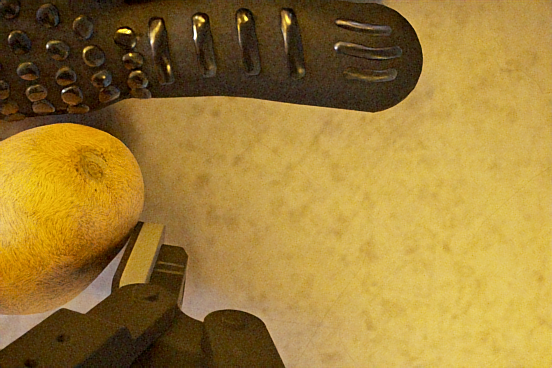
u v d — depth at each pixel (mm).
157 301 167
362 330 241
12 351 134
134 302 166
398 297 238
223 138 225
